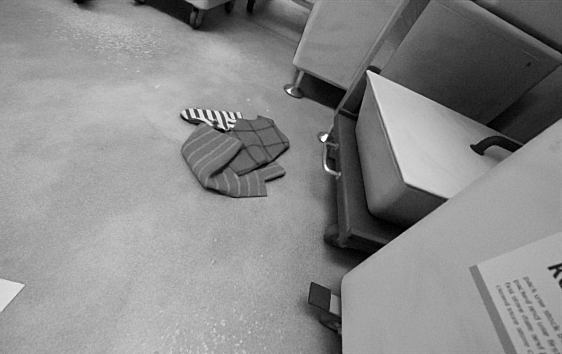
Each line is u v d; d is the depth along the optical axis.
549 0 0.621
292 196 0.551
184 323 0.323
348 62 0.767
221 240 0.419
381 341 0.227
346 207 0.414
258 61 0.983
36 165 0.388
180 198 0.444
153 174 0.456
